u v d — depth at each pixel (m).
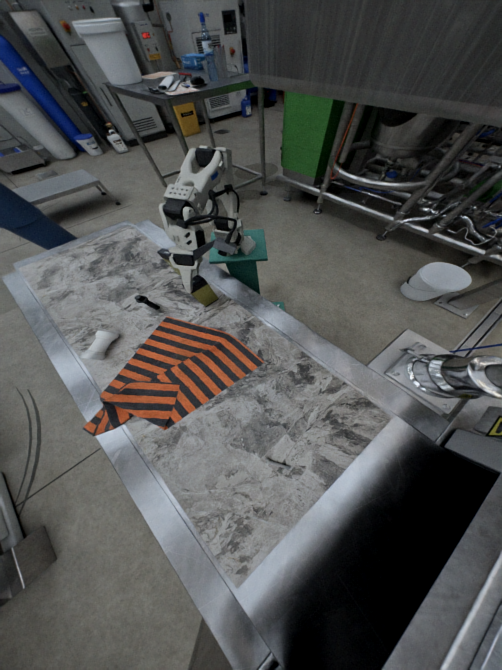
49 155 2.910
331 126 1.368
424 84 0.137
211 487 0.279
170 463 0.295
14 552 0.744
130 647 0.688
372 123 1.495
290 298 1.438
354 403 0.329
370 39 0.138
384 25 0.129
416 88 0.141
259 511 0.264
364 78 0.154
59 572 0.785
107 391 0.351
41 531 0.836
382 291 1.442
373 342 1.240
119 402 0.319
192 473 0.288
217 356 0.378
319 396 0.336
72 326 0.426
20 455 0.994
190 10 2.352
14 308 1.478
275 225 1.888
